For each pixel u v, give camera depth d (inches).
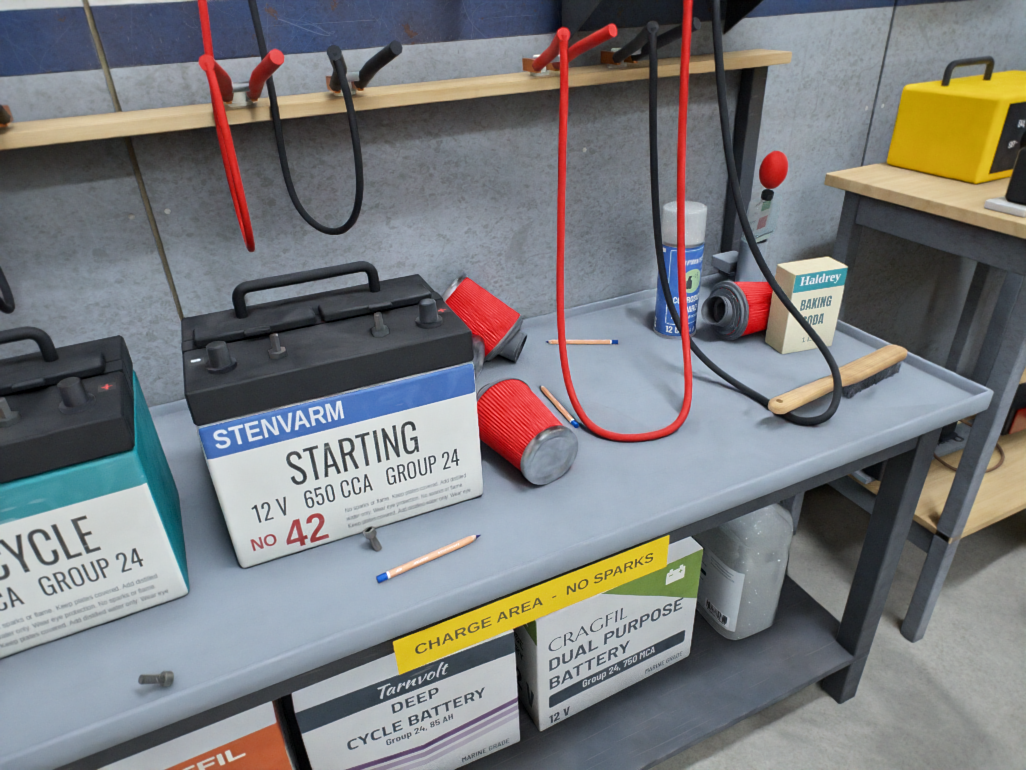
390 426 26.71
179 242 34.10
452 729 37.72
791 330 39.62
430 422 27.37
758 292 40.83
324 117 34.39
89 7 29.08
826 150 49.36
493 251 41.66
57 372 23.68
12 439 20.94
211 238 34.64
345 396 25.38
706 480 30.63
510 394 31.43
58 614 23.95
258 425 24.49
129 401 24.14
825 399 35.95
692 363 39.85
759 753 44.57
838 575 57.30
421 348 25.72
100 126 28.15
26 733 21.38
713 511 29.19
